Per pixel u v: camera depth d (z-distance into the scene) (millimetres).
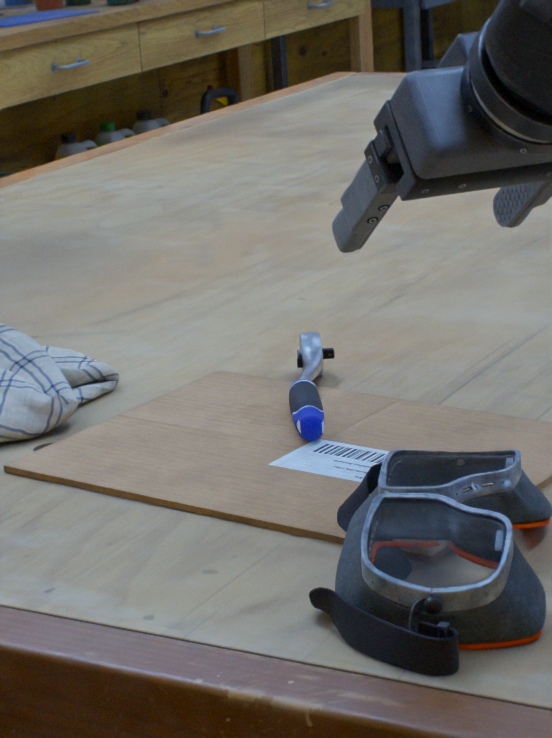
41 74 4210
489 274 1447
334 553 909
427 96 836
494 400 1132
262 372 1222
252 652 806
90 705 811
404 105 844
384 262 1508
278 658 800
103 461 1052
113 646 818
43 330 1362
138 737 802
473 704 744
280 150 2070
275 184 1872
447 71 846
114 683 800
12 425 1100
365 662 788
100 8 4503
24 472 1047
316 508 959
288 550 917
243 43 5021
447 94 840
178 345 1300
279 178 1903
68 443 1088
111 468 1040
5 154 5022
